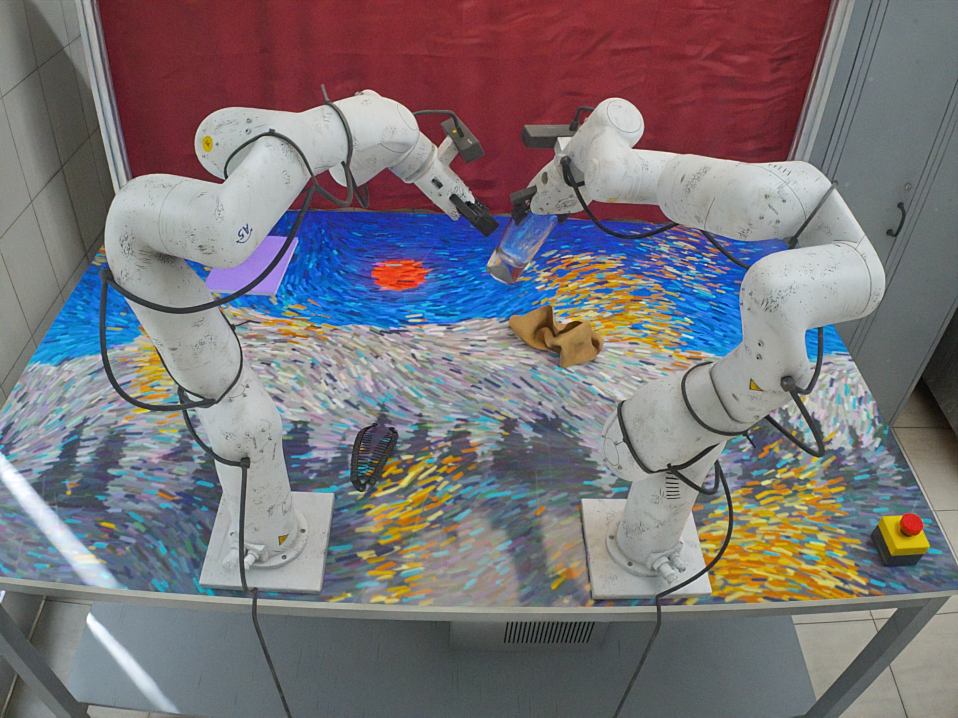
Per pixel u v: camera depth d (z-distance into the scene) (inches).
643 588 43.72
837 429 55.52
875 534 47.19
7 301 68.18
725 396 32.79
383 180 73.79
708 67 66.31
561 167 44.22
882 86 67.79
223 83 66.03
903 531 45.28
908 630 48.65
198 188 28.57
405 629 67.51
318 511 46.72
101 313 29.54
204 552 44.42
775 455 53.18
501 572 44.82
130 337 59.12
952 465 98.82
